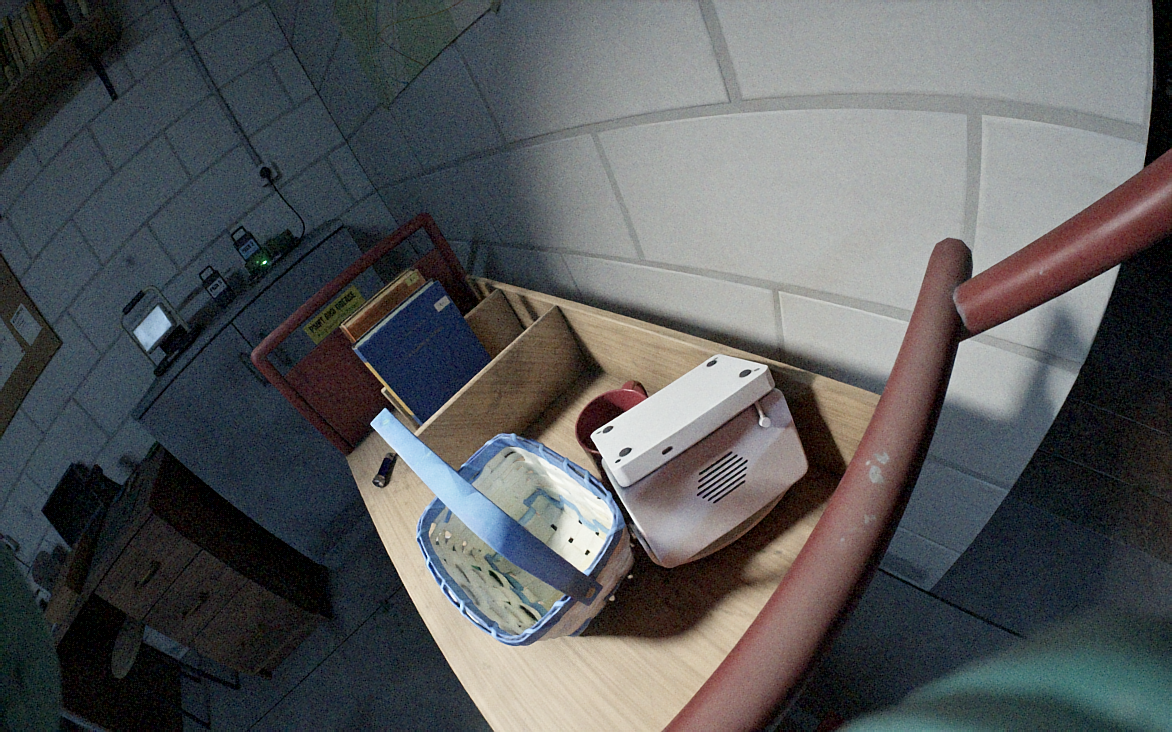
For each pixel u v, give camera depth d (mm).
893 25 201
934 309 138
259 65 1021
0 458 595
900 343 392
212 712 938
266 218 1223
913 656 543
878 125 269
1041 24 114
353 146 1304
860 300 404
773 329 539
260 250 1111
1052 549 494
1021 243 223
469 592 337
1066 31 101
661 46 362
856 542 98
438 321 580
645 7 336
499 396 554
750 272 504
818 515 345
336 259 1091
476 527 210
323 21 787
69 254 747
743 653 92
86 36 469
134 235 911
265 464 1078
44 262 678
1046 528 531
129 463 1024
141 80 754
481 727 773
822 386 311
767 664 86
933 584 587
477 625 289
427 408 603
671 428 303
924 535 537
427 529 384
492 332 707
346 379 715
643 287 699
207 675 934
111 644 862
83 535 692
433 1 509
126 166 822
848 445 327
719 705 83
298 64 1109
